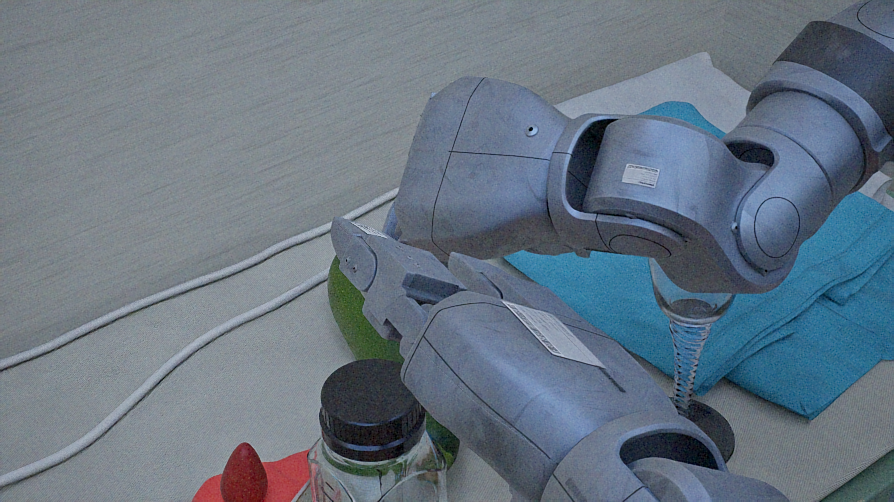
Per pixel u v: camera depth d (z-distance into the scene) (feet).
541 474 1.262
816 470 2.442
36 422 2.599
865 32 1.992
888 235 2.882
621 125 1.783
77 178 2.662
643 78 3.384
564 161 1.804
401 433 1.753
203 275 2.937
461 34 3.133
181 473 2.475
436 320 1.382
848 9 2.076
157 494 2.433
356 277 1.564
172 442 2.542
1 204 2.582
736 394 2.611
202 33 2.683
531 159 1.869
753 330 2.657
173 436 2.556
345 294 2.668
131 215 2.788
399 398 1.762
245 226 2.999
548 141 1.869
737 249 1.812
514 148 1.891
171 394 2.654
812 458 2.467
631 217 1.749
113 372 2.714
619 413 1.275
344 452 1.757
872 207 2.931
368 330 2.591
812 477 2.428
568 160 1.805
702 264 1.830
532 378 1.287
